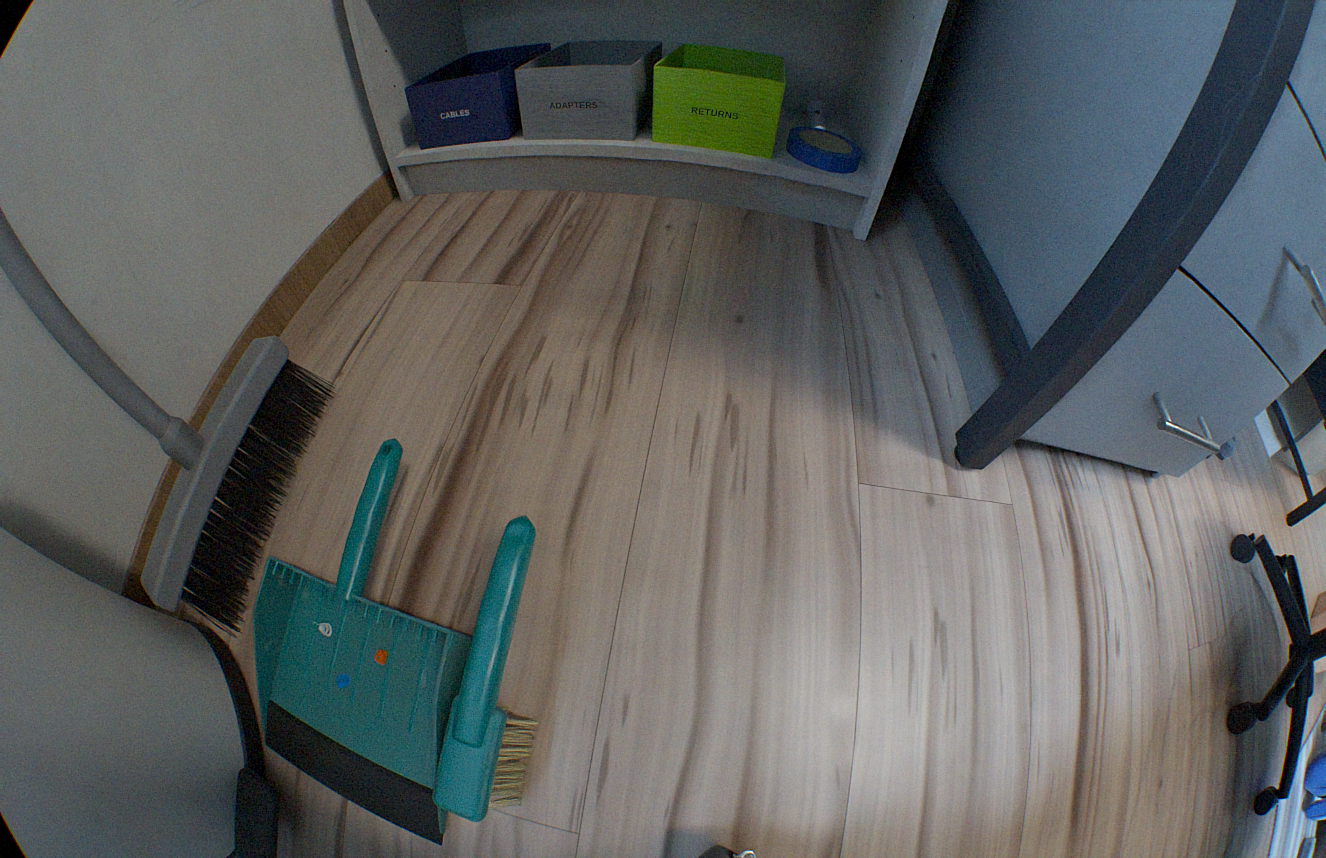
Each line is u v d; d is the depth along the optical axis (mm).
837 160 492
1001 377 367
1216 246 123
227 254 306
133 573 191
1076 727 241
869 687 278
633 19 537
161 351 236
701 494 355
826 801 233
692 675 282
